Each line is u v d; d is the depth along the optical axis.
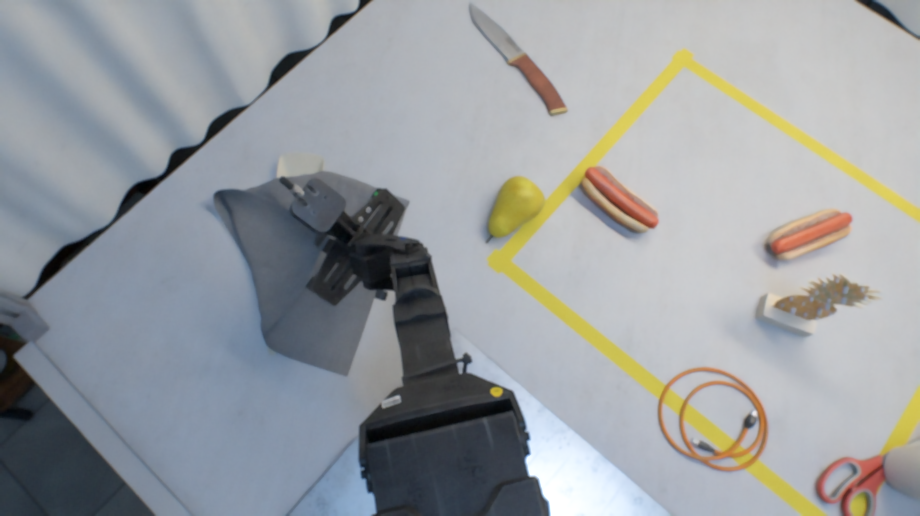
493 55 0.967
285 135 0.911
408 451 0.341
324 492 0.731
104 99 0.730
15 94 0.646
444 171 0.895
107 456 0.755
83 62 0.683
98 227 0.852
